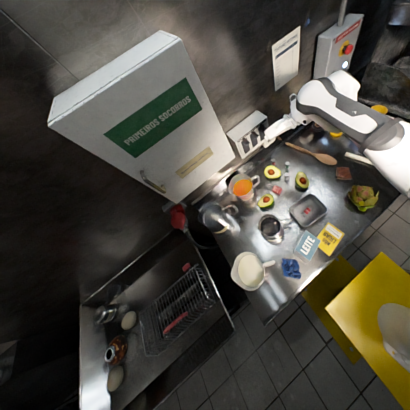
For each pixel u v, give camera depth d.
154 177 0.506
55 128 0.306
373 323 0.609
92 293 0.944
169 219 0.937
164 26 0.424
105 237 0.744
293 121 0.634
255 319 1.313
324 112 0.376
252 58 0.623
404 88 0.877
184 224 0.772
